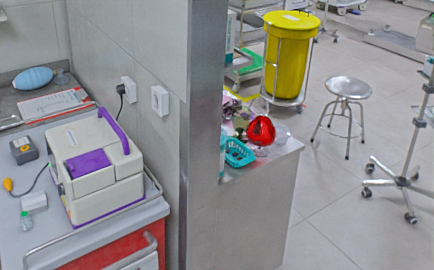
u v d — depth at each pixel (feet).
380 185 8.230
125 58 4.973
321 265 6.791
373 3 22.015
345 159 9.422
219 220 5.033
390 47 15.498
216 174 4.242
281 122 10.869
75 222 3.758
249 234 5.549
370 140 10.140
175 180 4.336
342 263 6.835
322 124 10.802
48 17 7.096
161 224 4.233
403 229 7.539
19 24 6.864
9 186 4.310
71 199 3.625
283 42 10.272
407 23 18.849
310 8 21.018
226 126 5.925
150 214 4.027
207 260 4.719
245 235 5.500
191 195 4.134
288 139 5.644
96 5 5.580
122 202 3.988
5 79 7.011
